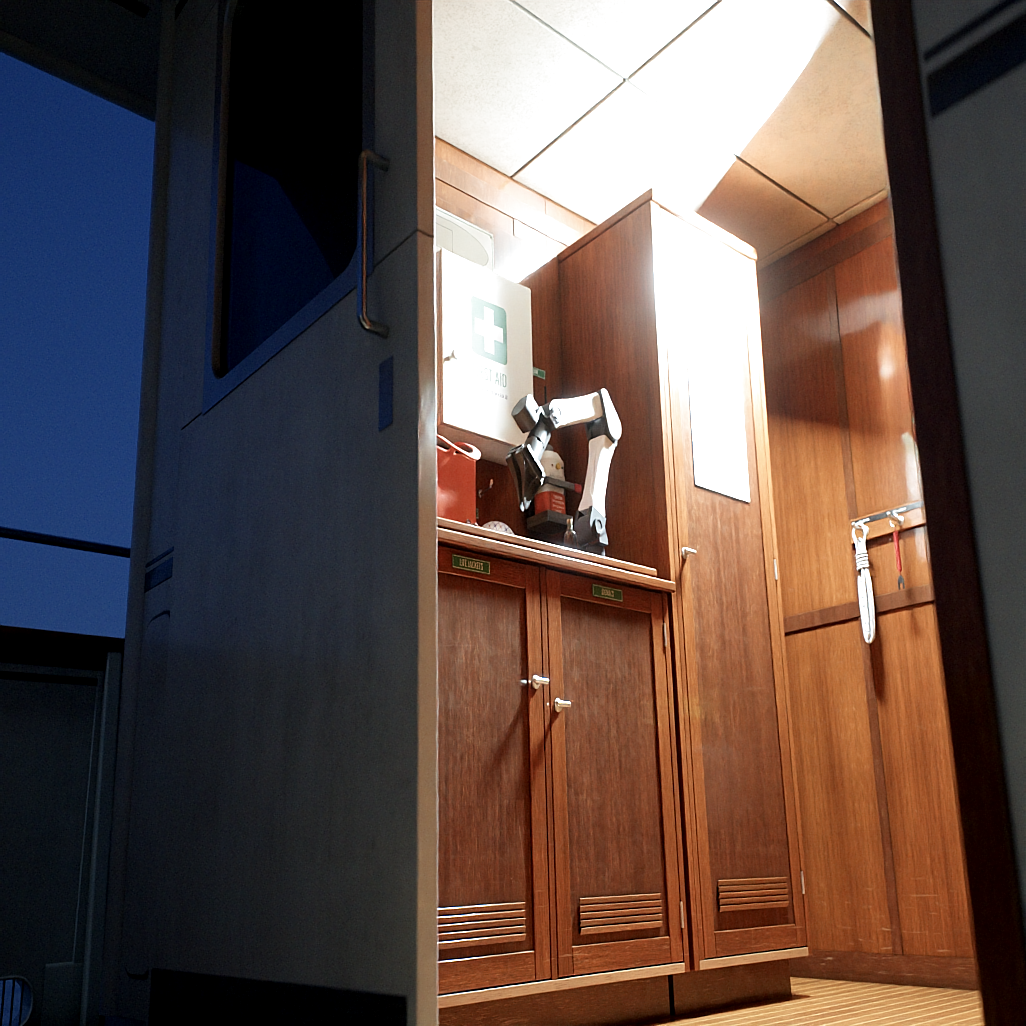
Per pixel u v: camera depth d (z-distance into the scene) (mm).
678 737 2825
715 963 2749
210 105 2242
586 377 3311
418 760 1335
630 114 3159
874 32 967
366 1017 1348
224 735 1799
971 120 886
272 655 1696
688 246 3286
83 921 2973
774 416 3881
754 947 2870
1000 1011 773
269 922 1587
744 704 3052
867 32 2917
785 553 3765
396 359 1502
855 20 2878
